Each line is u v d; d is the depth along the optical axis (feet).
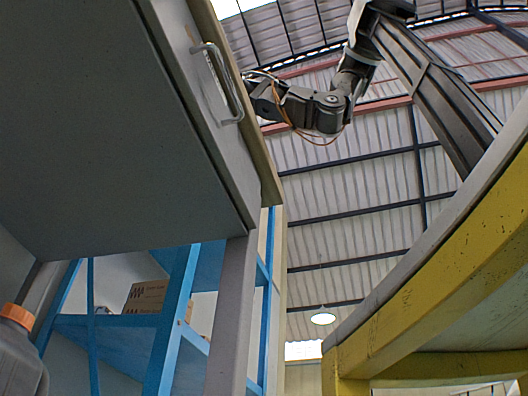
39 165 1.601
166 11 1.194
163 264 4.345
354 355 0.794
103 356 2.773
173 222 1.830
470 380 0.937
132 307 2.561
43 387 1.119
